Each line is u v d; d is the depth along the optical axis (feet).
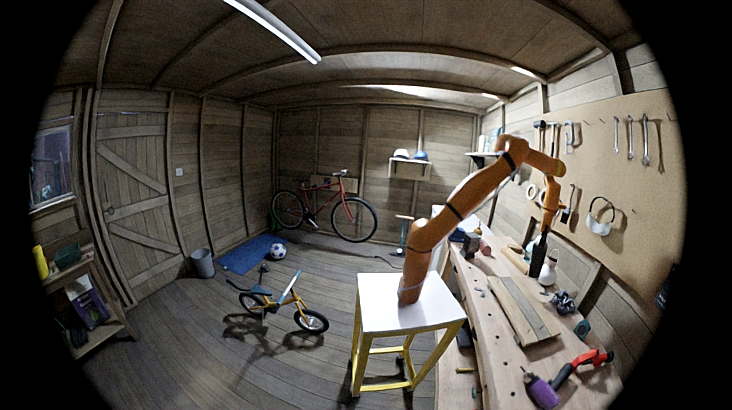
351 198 7.923
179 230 4.842
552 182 1.591
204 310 3.831
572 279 1.555
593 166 1.287
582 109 1.333
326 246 9.181
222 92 5.413
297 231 10.589
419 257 1.957
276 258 7.379
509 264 2.751
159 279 3.790
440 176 8.352
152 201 3.738
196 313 3.584
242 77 4.027
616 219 0.774
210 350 2.641
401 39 2.785
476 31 1.918
